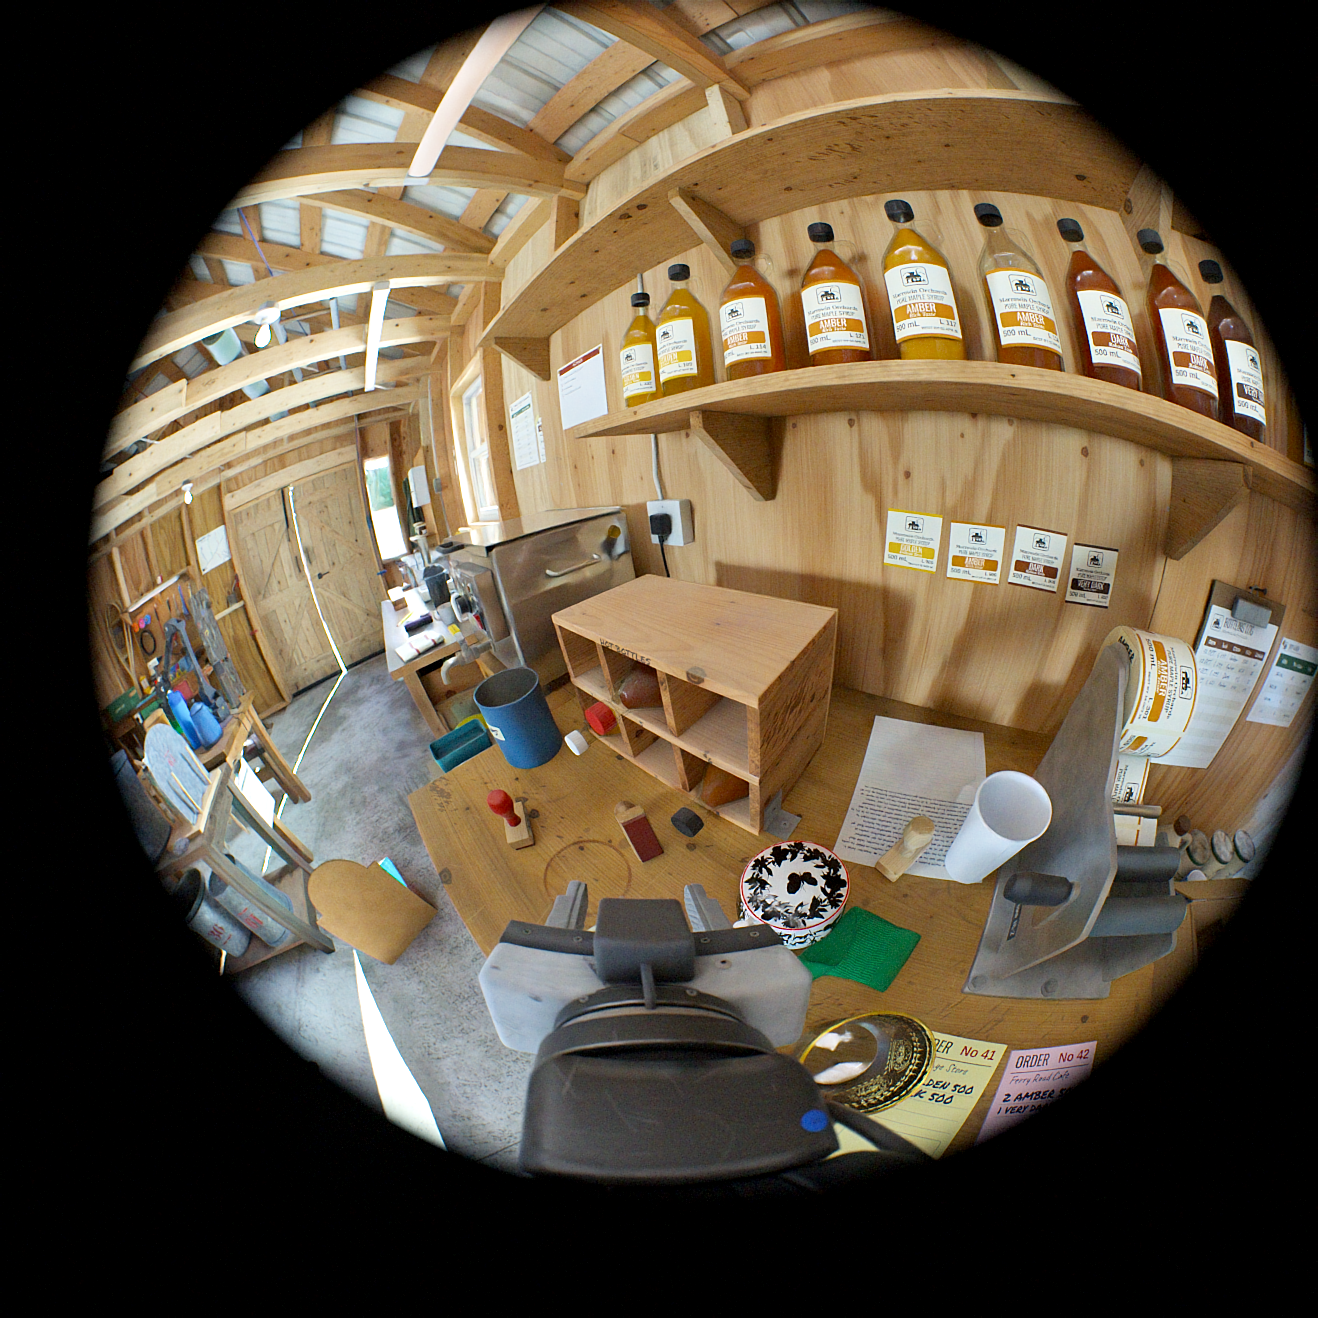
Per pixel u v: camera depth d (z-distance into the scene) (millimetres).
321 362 1290
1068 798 163
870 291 316
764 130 128
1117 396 101
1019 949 91
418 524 2261
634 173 446
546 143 344
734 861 301
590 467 787
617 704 406
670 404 359
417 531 2284
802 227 310
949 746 393
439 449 1861
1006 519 331
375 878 495
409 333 1036
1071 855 113
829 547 505
